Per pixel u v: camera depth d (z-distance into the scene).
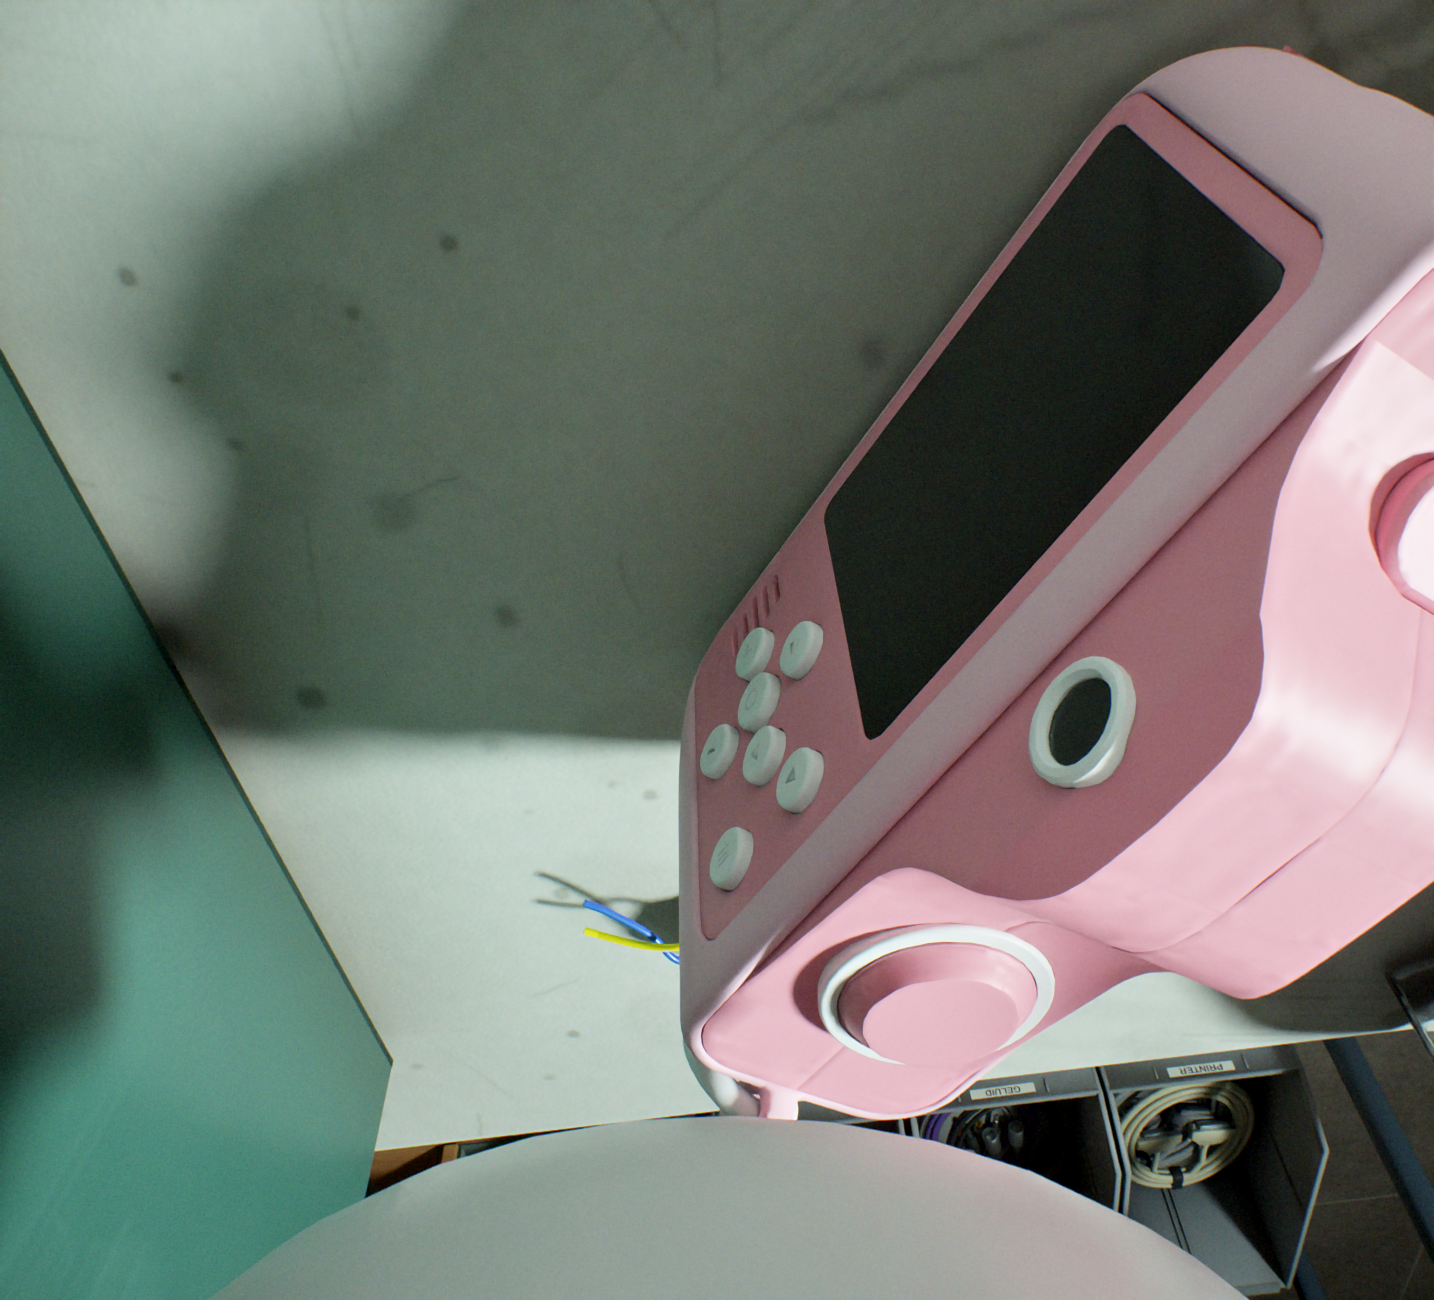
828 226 0.123
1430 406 0.075
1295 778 0.074
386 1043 0.203
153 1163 0.128
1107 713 0.078
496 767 0.166
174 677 0.146
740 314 0.128
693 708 0.142
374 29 0.110
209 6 0.108
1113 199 0.103
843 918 0.100
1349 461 0.075
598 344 0.129
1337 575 0.074
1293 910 0.081
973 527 0.101
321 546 0.143
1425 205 0.070
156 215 0.119
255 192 0.118
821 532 0.130
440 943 0.188
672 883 0.182
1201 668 0.073
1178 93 0.100
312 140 0.116
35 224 0.119
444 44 0.111
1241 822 0.076
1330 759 0.074
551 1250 0.053
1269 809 0.075
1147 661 0.078
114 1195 0.121
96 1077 0.121
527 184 0.119
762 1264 0.051
